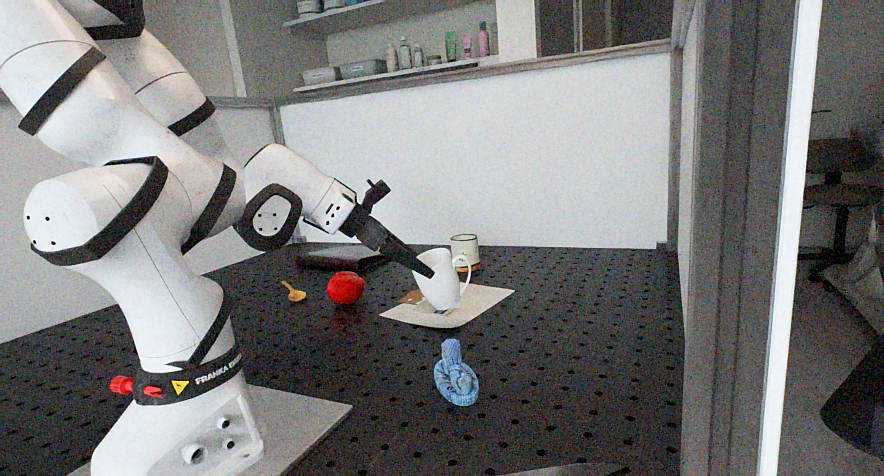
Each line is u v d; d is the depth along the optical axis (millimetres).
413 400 724
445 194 1672
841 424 859
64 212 439
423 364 836
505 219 1602
